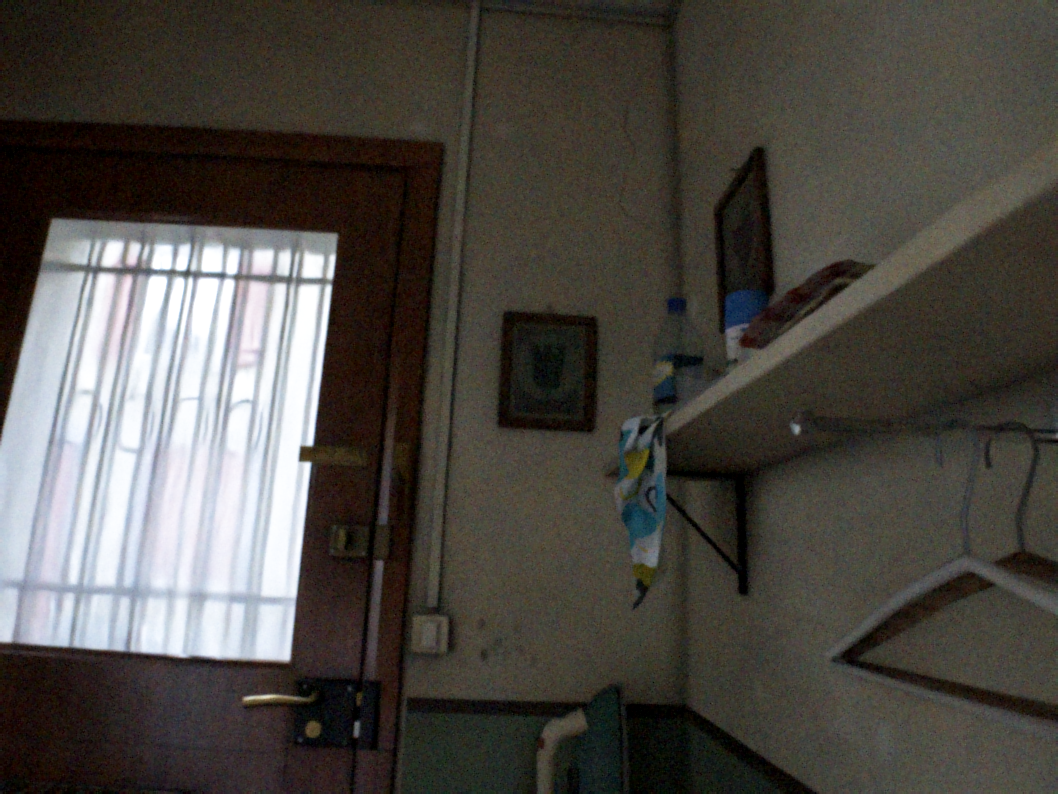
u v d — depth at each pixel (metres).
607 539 1.282
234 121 1.439
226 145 1.407
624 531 1.288
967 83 0.557
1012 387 0.496
